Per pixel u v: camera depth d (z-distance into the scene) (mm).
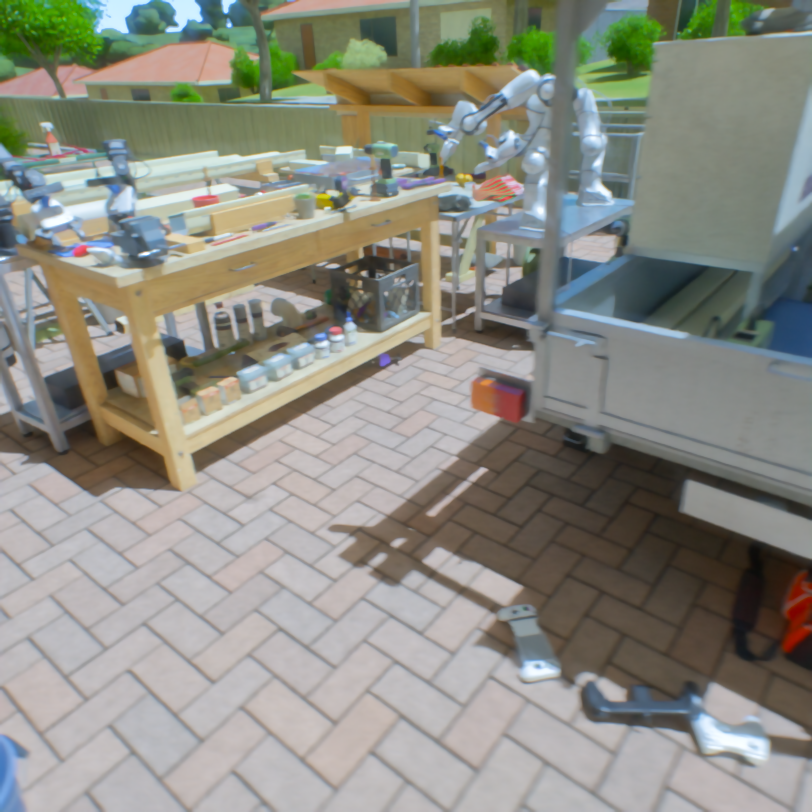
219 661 1754
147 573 2068
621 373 1631
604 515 2238
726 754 1479
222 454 2674
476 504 2312
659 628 1797
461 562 2053
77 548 2192
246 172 4356
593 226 3463
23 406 2803
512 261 4952
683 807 1382
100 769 1506
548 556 2063
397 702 1622
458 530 2190
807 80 1627
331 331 2976
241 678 1703
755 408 1455
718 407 1508
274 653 1770
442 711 1595
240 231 2399
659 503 2279
